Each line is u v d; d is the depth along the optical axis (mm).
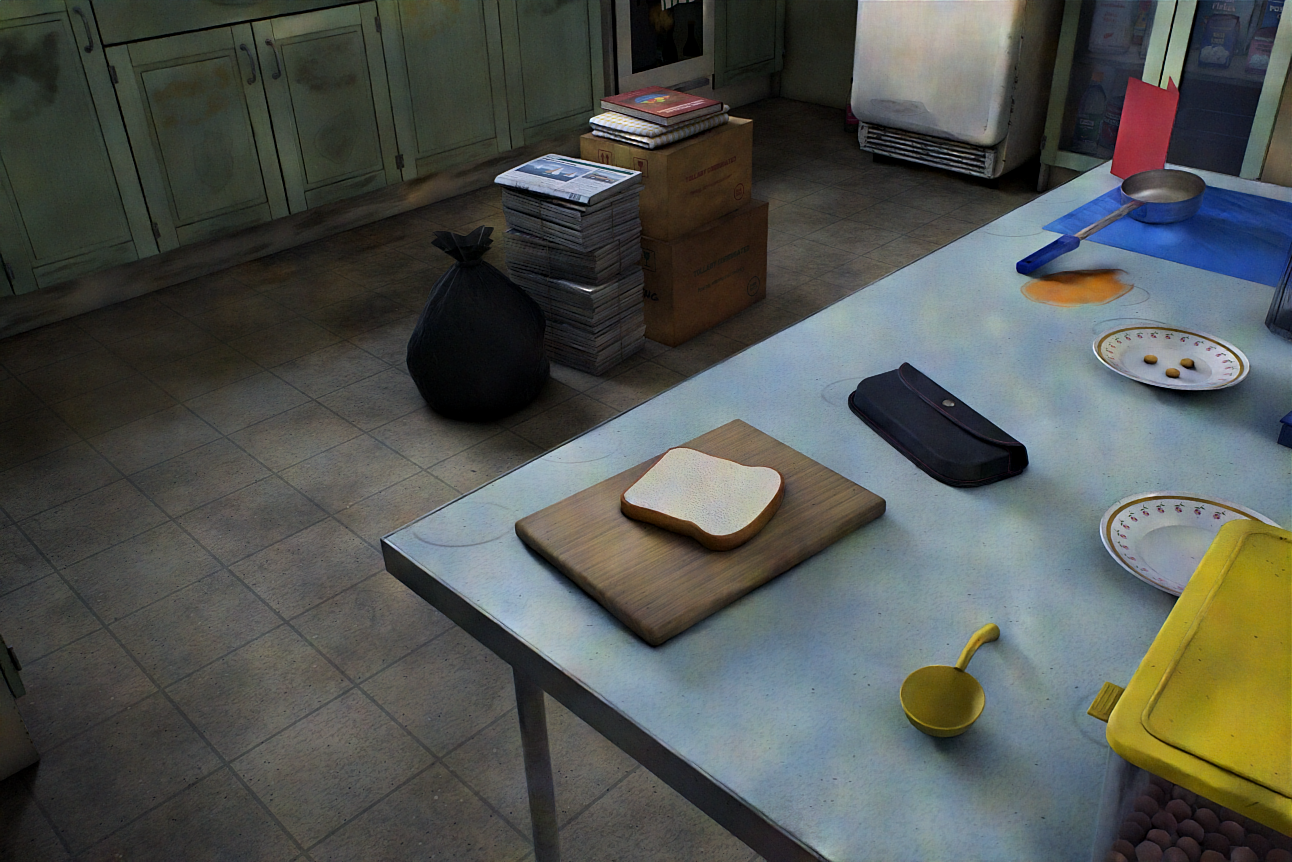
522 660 788
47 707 1779
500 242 3498
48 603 2007
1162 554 835
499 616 803
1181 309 1213
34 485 2350
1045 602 799
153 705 1776
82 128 2896
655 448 996
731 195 2854
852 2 4502
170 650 1888
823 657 756
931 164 3856
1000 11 3411
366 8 3348
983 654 754
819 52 4710
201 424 2555
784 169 4050
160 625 1946
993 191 3778
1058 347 1144
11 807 1606
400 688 1793
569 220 2532
